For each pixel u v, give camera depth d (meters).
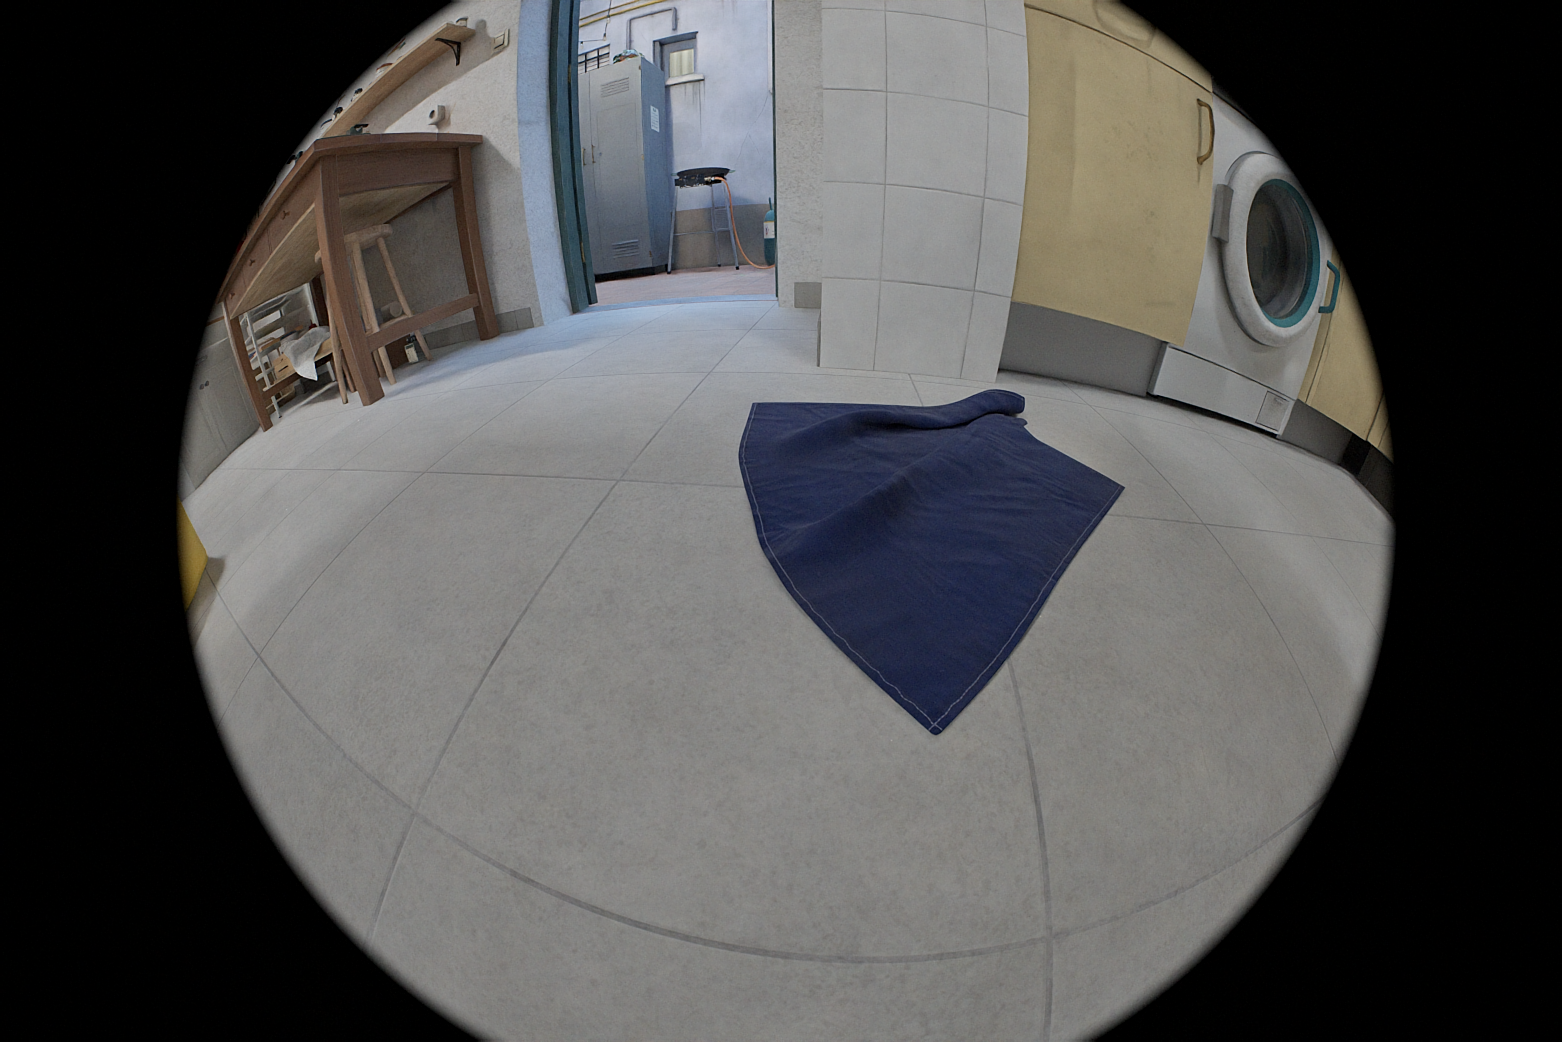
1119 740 0.166
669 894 0.125
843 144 0.431
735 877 0.134
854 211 0.493
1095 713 0.183
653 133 2.129
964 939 0.103
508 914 0.101
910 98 0.370
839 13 0.290
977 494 0.356
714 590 0.273
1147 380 0.629
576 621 0.248
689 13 1.594
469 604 0.253
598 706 0.201
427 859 0.109
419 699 0.184
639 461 0.414
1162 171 0.335
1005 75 0.312
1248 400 0.556
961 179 0.435
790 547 0.289
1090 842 0.125
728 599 0.267
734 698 0.209
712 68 1.959
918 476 0.355
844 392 0.562
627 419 0.503
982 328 0.570
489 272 1.121
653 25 1.654
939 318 0.574
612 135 2.000
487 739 0.174
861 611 0.254
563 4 0.570
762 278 1.970
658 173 2.379
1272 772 0.106
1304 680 0.143
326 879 0.066
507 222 1.005
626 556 0.299
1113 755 0.160
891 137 0.414
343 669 0.185
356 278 0.760
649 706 0.203
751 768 0.178
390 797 0.128
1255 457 0.474
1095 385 0.667
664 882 0.130
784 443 0.418
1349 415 0.390
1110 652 0.214
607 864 0.133
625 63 1.621
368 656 0.200
